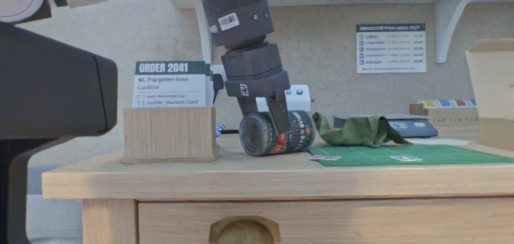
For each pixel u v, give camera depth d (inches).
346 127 22.03
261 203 16.86
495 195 16.98
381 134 22.05
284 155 20.15
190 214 16.91
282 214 16.83
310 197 16.80
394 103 40.82
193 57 41.17
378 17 40.71
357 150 20.69
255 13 17.60
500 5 40.43
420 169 15.35
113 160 19.18
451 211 16.68
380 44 40.60
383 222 16.75
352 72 40.86
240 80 19.33
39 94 3.60
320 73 40.93
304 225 16.82
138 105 19.39
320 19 40.84
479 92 23.78
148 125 18.23
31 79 3.50
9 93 3.24
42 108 3.63
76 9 41.35
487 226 16.66
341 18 40.79
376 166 15.92
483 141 22.73
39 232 25.33
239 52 18.32
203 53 39.61
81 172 15.69
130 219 16.81
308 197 16.80
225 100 41.17
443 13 38.43
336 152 20.01
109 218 16.83
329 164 16.09
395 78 40.77
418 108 37.54
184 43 41.17
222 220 16.81
